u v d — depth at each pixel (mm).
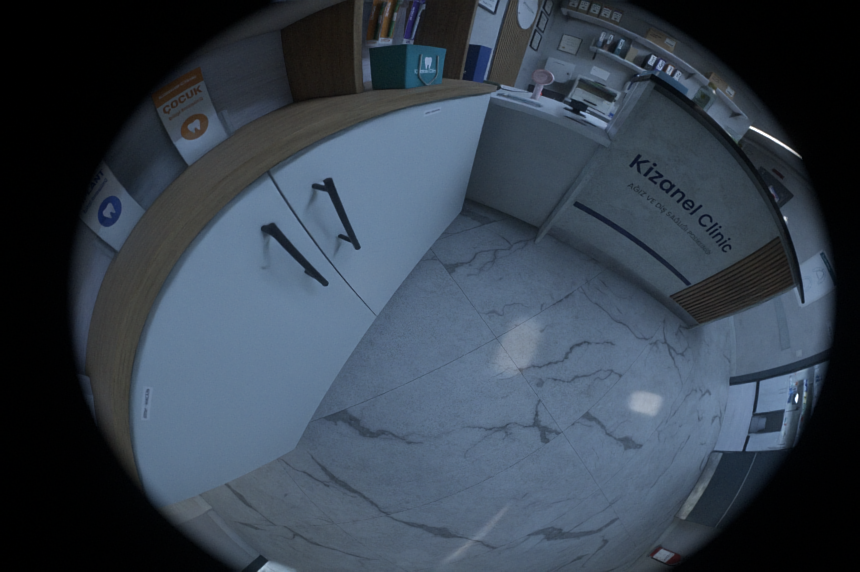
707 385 858
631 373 867
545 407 774
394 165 349
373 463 606
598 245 1016
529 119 600
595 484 588
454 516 512
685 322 1060
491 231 1117
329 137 183
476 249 1055
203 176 100
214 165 109
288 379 379
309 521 367
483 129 734
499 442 698
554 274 1051
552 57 889
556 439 711
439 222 828
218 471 133
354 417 683
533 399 786
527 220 1169
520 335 897
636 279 1075
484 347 860
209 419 153
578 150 635
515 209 1134
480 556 356
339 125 171
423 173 468
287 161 159
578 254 1137
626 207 720
